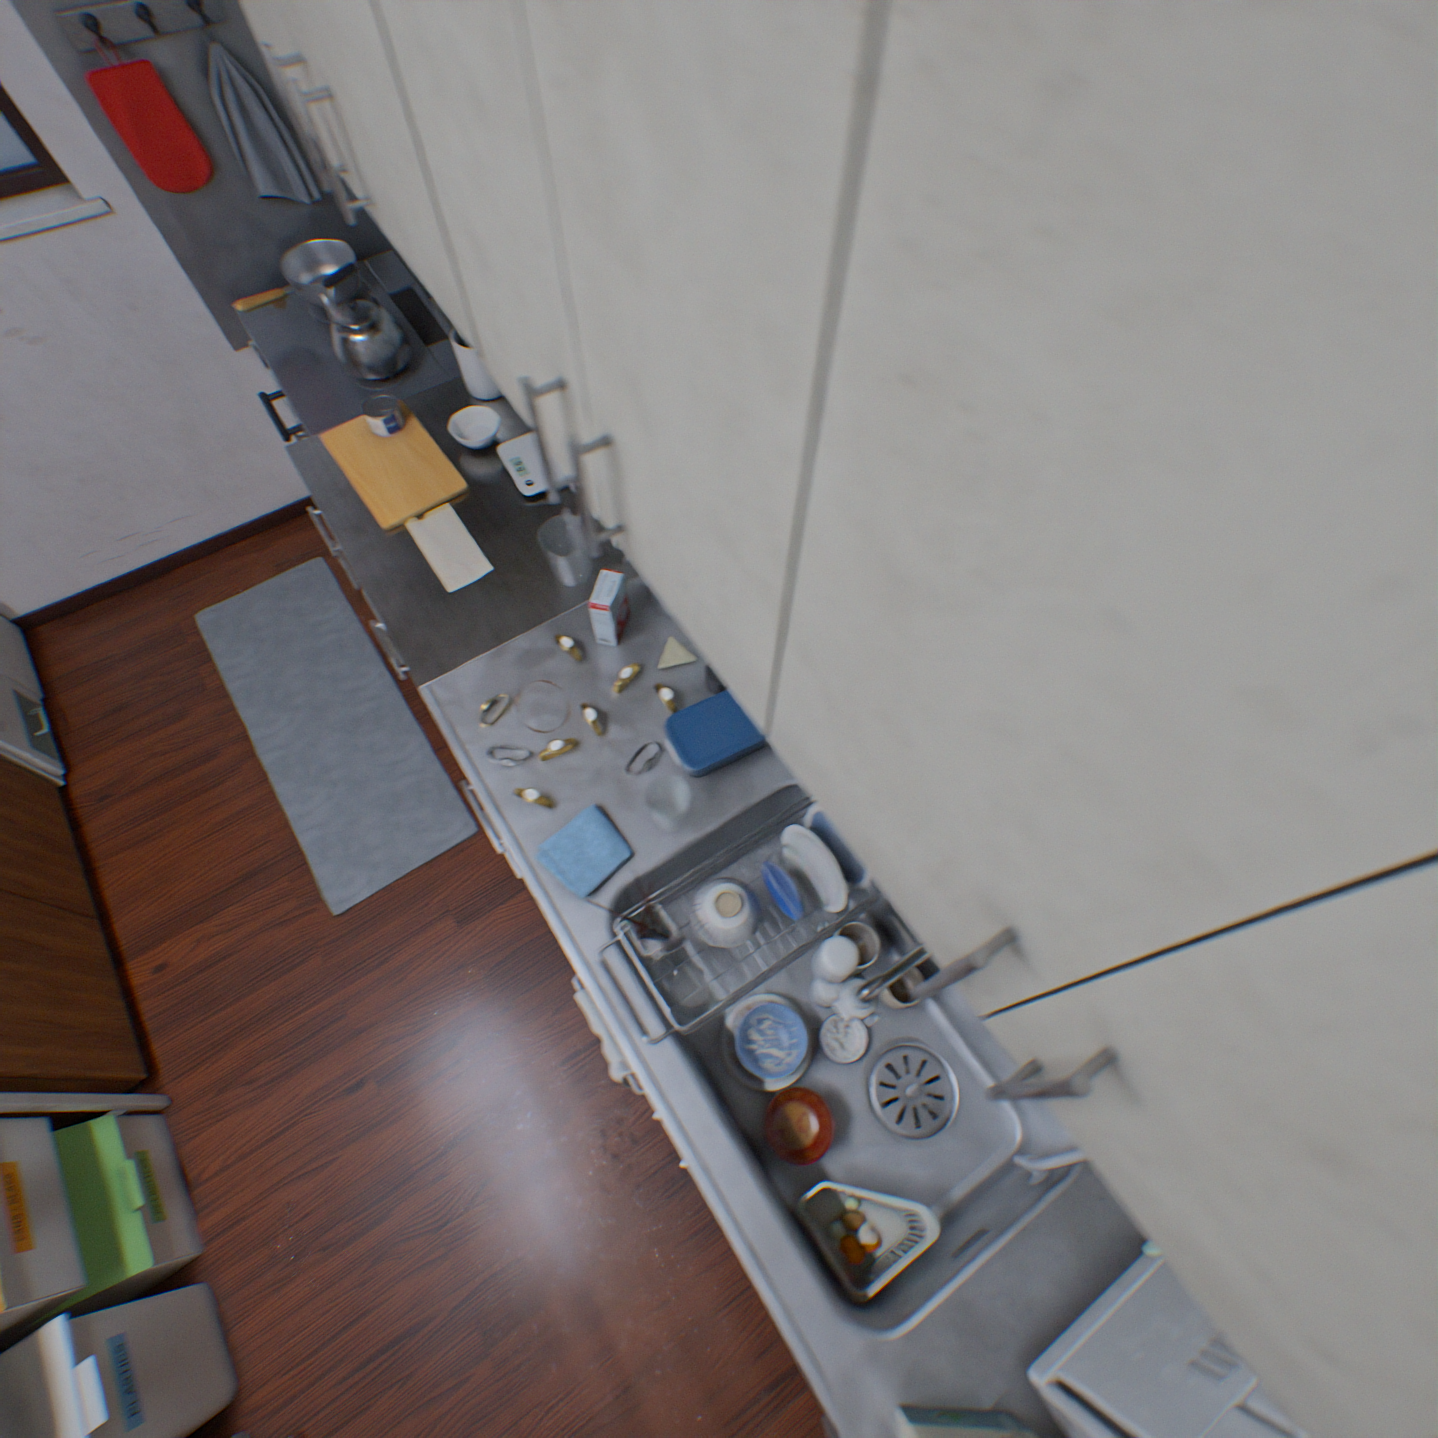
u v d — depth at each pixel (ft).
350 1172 6.093
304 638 8.266
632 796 4.593
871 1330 3.485
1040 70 0.785
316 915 6.979
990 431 1.082
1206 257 0.740
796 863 4.442
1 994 5.274
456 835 7.330
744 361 1.543
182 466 7.863
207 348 7.182
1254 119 0.660
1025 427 1.025
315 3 2.824
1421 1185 1.116
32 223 5.875
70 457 7.238
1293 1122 1.280
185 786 7.505
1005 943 1.772
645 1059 3.954
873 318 1.167
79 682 7.990
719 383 1.676
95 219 6.094
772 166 1.188
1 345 6.360
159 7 5.437
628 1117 6.309
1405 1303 1.282
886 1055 4.571
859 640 1.723
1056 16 0.749
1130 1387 2.842
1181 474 0.871
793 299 1.309
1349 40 0.593
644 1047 3.979
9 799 6.497
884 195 1.031
